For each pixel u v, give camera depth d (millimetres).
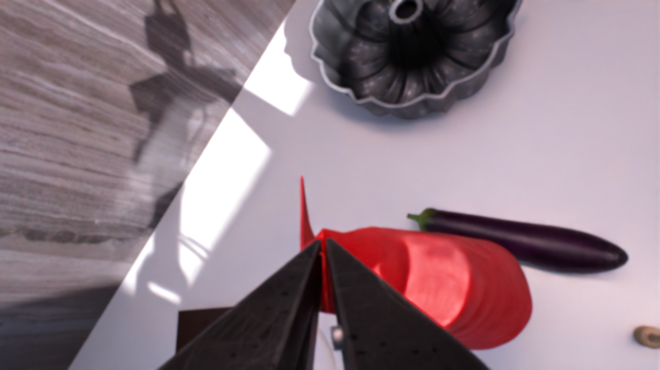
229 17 634
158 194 682
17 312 585
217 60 653
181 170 697
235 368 63
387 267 150
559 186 498
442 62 575
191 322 626
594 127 500
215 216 671
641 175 470
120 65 539
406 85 590
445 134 565
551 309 470
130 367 658
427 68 578
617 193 474
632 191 470
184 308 649
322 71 544
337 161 615
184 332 628
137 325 673
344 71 618
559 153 507
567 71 528
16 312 583
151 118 609
